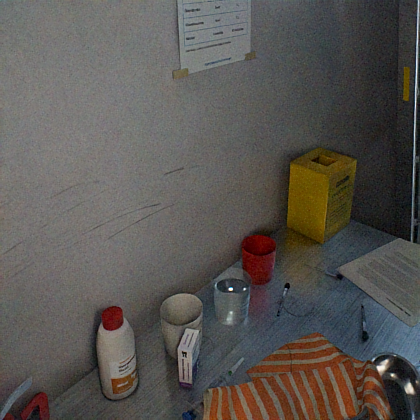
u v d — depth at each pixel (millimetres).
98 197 724
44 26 588
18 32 563
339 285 974
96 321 786
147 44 729
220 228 1018
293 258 1063
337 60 1280
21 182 614
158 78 765
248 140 1023
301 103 1175
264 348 811
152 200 824
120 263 798
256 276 962
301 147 1234
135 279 838
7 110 576
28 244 645
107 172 727
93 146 693
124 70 705
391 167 1927
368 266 1035
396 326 863
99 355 686
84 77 652
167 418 684
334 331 850
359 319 880
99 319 790
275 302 923
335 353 784
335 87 1312
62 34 610
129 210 785
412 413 690
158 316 918
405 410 698
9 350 662
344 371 738
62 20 605
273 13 982
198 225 951
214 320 874
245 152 1025
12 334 660
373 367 721
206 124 893
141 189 795
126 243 798
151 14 721
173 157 841
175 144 836
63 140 650
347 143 1482
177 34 775
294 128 1178
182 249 928
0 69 557
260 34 963
